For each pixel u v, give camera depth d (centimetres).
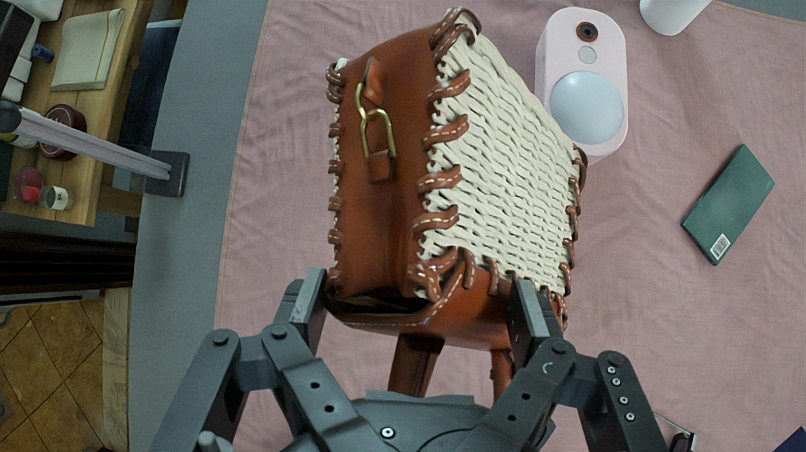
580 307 52.5
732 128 52.8
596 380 13.5
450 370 52.9
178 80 58.5
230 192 56.5
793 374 49.4
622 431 11.1
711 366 50.6
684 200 52.6
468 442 10.1
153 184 56.2
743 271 51.2
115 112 77.9
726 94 53.2
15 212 69.9
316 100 56.7
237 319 55.1
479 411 12.0
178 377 55.1
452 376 52.9
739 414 49.6
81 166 69.3
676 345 51.2
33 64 72.4
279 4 58.3
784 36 53.2
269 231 55.7
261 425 53.8
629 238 52.7
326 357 54.0
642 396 12.2
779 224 51.3
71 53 71.3
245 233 55.9
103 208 76.6
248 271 55.5
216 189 56.8
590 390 13.7
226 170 56.9
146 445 54.7
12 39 26.4
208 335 13.7
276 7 58.3
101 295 145.3
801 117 52.1
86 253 103.6
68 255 103.2
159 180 56.2
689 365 50.8
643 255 52.5
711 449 49.5
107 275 120.7
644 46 54.5
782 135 52.1
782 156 51.9
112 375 142.7
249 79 57.7
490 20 56.1
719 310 51.1
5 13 25.2
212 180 56.9
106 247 120.8
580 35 46.5
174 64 58.8
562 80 45.8
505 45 55.7
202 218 56.6
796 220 51.1
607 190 53.4
